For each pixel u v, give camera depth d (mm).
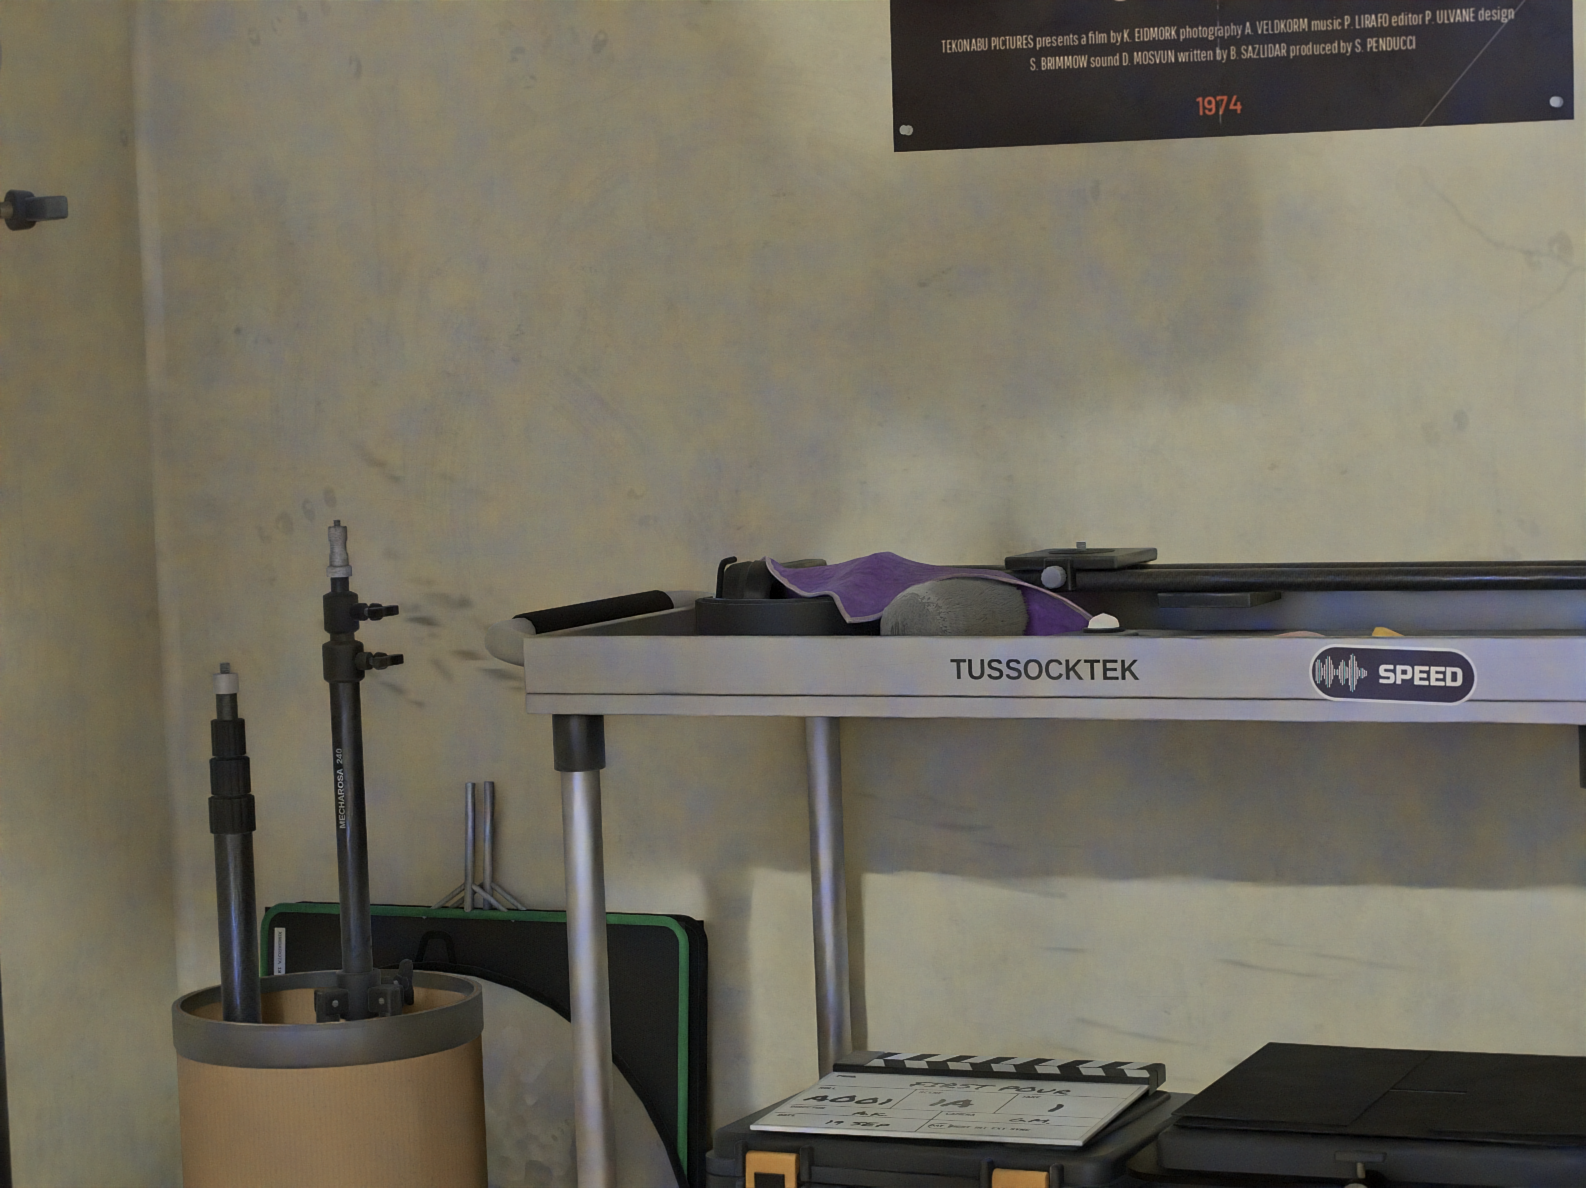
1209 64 3168
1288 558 3176
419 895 3566
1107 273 3224
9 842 3427
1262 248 3164
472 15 3464
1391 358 3125
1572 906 3098
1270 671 2601
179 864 3673
